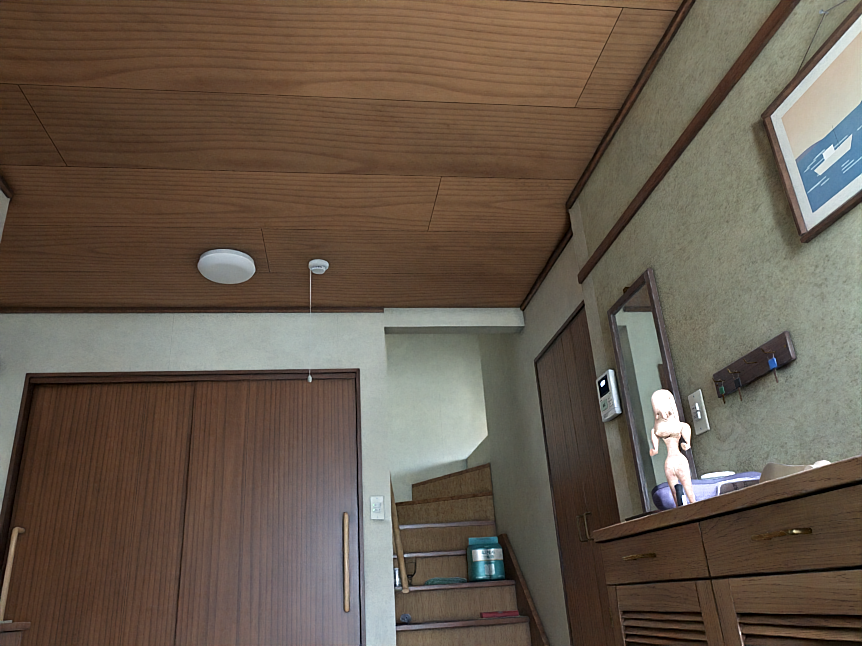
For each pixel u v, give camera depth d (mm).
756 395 1683
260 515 3409
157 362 3637
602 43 2126
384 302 3865
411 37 2058
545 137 2549
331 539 3407
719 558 1169
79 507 3350
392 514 3972
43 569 3222
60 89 2172
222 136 2434
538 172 2758
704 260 1915
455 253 3365
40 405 3520
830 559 909
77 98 2214
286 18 1964
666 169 2110
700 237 1935
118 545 3305
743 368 1715
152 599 3231
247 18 1956
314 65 2141
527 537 3970
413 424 5807
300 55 2098
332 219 3001
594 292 2715
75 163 2528
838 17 1406
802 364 1518
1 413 3430
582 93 2335
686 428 1480
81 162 2524
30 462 3404
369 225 3067
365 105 2327
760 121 1663
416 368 6014
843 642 901
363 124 2418
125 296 3596
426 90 2276
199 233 3045
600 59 2190
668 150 2115
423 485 5463
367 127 2435
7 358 3543
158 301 3677
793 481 966
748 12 1708
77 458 3440
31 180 2609
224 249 3187
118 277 3392
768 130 1607
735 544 1123
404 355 6048
